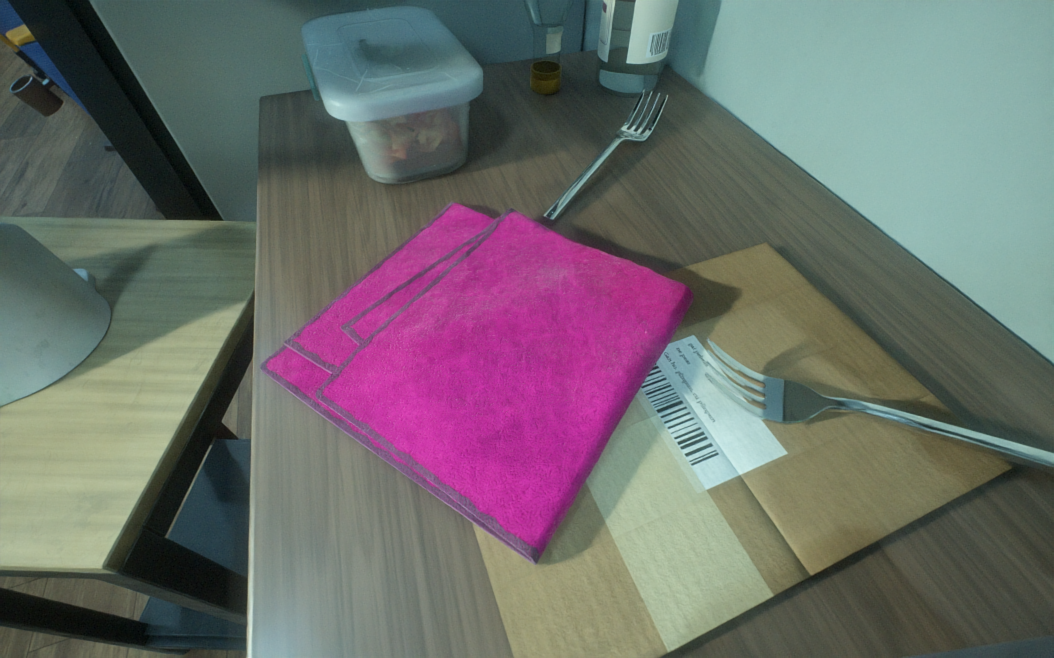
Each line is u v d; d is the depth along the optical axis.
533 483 0.194
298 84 0.575
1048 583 0.185
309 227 0.320
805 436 0.219
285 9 0.518
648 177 0.362
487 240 0.298
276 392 0.237
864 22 0.303
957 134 0.271
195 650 0.885
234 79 0.549
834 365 0.245
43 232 0.543
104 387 0.412
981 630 0.175
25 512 0.344
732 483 0.205
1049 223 0.243
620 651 0.166
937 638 0.173
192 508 0.803
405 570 0.186
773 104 0.386
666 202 0.341
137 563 0.349
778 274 0.288
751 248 0.303
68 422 0.390
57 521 0.340
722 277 0.286
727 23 0.411
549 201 0.341
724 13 0.411
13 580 0.958
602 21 0.416
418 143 0.354
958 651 0.117
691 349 0.251
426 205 0.337
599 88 0.458
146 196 1.788
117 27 0.483
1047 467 0.207
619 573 0.182
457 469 0.202
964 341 0.262
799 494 0.202
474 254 0.289
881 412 0.214
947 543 0.194
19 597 0.583
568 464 0.199
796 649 0.171
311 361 0.246
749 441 0.217
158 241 0.535
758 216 0.332
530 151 0.384
